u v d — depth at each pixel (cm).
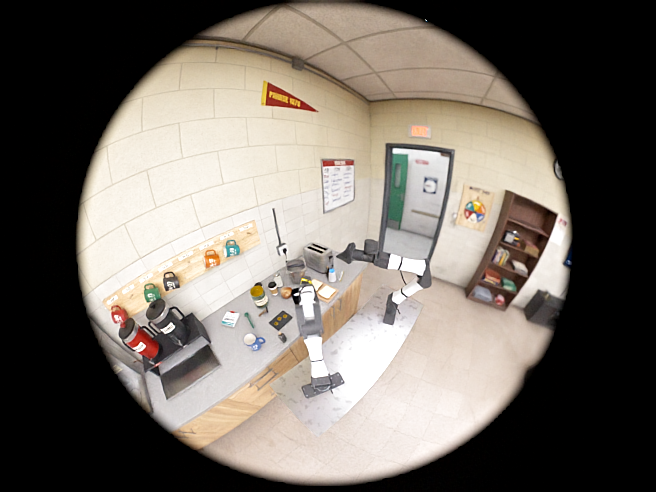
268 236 122.0
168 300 64.9
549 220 60.7
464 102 94.7
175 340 47.8
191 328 64.9
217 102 54.7
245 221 101.8
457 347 119.7
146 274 50.6
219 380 51.5
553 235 61.6
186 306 76.1
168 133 42.4
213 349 68.0
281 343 78.0
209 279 88.8
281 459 40.1
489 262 139.7
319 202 159.8
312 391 50.4
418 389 93.1
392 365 124.3
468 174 141.8
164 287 56.1
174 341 50.8
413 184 340.6
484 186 131.9
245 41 36.4
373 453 44.1
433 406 71.2
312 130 120.2
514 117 54.1
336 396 48.4
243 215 99.2
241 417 61.3
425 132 151.1
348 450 50.5
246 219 102.0
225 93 54.9
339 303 129.1
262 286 110.1
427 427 53.5
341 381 54.5
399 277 247.1
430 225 354.6
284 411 86.9
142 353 32.0
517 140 67.9
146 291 48.0
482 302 160.6
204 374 50.7
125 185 32.9
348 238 236.8
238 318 92.0
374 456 41.0
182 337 54.8
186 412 27.3
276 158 104.8
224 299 101.4
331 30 37.9
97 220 21.9
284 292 108.7
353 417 81.0
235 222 95.8
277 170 109.5
